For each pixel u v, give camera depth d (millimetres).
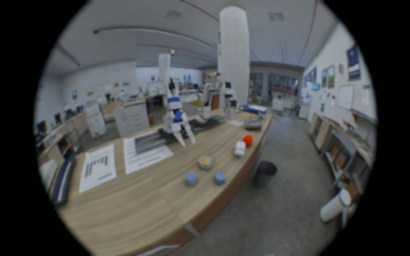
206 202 195
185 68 11632
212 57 7562
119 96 5317
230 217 685
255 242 355
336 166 520
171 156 361
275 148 1776
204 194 218
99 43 1369
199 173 289
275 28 1797
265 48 3964
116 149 353
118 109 1716
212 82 3880
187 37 3572
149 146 384
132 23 1447
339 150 567
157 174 269
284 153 1577
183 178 267
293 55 3329
